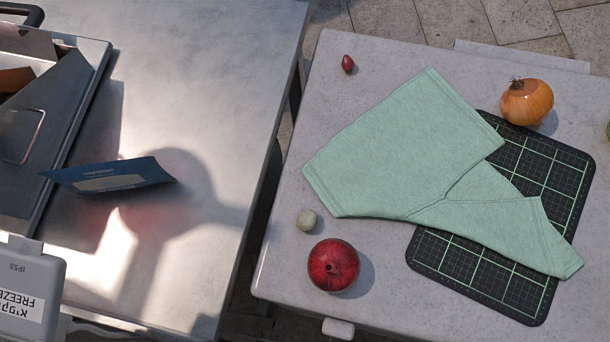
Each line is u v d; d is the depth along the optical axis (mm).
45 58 736
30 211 689
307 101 798
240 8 820
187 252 682
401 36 1807
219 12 820
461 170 731
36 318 363
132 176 645
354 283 694
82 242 695
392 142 758
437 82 792
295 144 773
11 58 736
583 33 1770
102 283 673
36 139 625
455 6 1840
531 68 796
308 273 660
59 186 727
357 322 685
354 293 689
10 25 715
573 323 659
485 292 677
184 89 772
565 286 676
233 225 692
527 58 824
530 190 723
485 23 1807
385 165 744
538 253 677
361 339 1451
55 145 713
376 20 1837
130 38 812
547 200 716
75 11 838
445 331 665
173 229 694
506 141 752
